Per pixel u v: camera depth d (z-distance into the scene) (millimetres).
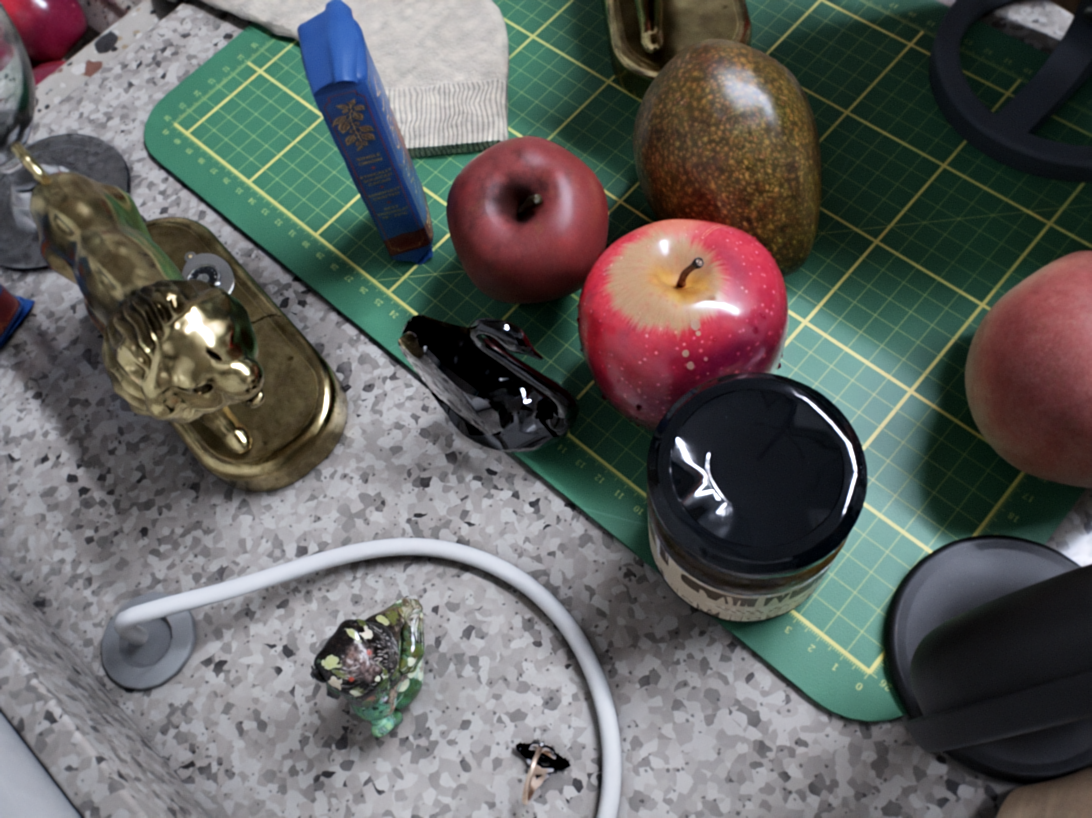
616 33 436
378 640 297
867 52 438
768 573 273
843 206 406
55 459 406
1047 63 405
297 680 354
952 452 356
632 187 423
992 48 431
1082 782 290
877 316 383
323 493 384
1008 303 315
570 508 369
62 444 409
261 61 483
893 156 413
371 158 356
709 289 316
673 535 281
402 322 409
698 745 328
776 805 317
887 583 339
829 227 403
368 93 328
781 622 338
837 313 386
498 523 370
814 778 319
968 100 406
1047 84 404
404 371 403
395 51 466
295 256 431
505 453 382
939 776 315
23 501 399
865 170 412
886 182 408
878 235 398
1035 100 401
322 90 322
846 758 320
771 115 343
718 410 294
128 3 860
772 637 337
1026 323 303
